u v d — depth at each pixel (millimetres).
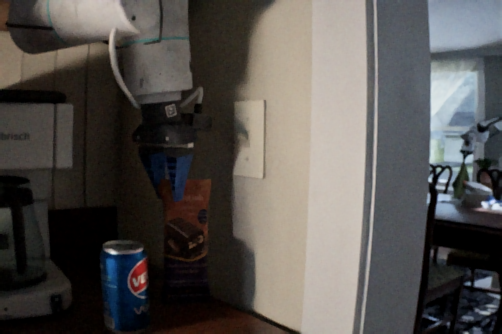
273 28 610
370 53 477
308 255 547
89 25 475
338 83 505
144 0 482
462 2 2979
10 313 502
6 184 510
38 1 480
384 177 497
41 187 682
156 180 638
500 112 4392
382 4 482
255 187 646
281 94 600
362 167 482
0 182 530
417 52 539
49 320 539
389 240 515
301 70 570
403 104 518
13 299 506
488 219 2078
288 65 588
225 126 701
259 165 631
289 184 592
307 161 566
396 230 524
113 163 1006
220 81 710
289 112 589
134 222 979
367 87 476
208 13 736
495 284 3035
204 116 660
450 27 3745
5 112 493
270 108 618
